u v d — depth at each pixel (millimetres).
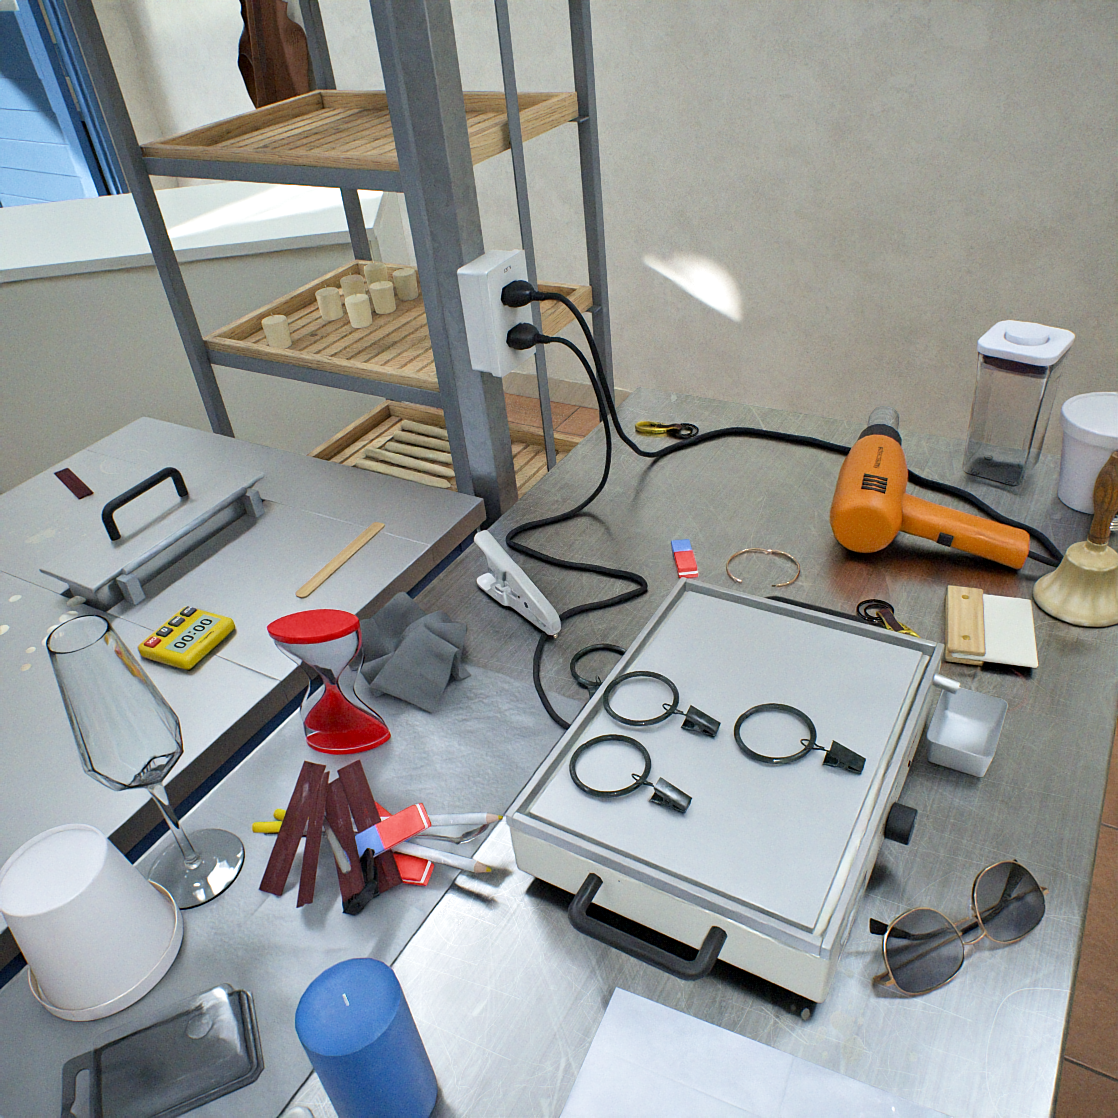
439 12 882
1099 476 826
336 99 1502
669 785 658
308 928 687
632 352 2886
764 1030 600
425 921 685
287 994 647
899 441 1079
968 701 785
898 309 2412
